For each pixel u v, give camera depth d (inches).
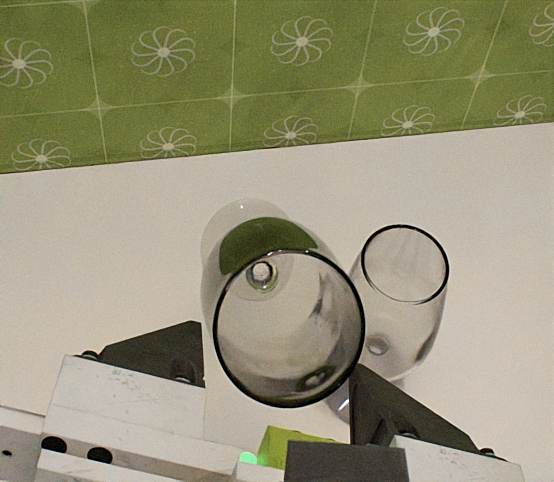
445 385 24.11
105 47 23.41
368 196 27.31
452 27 25.03
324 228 26.57
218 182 27.20
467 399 23.93
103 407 9.27
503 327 25.19
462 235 26.78
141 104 25.43
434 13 24.46
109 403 9.35
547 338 25.10
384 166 27.97
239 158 27.75
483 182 27.91
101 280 25.10
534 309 25.57
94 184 26.84
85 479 8.47
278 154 27.94
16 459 9.43
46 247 25.55
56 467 8.45
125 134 26.36
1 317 24.27
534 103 28.51
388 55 25.53
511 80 27.38
